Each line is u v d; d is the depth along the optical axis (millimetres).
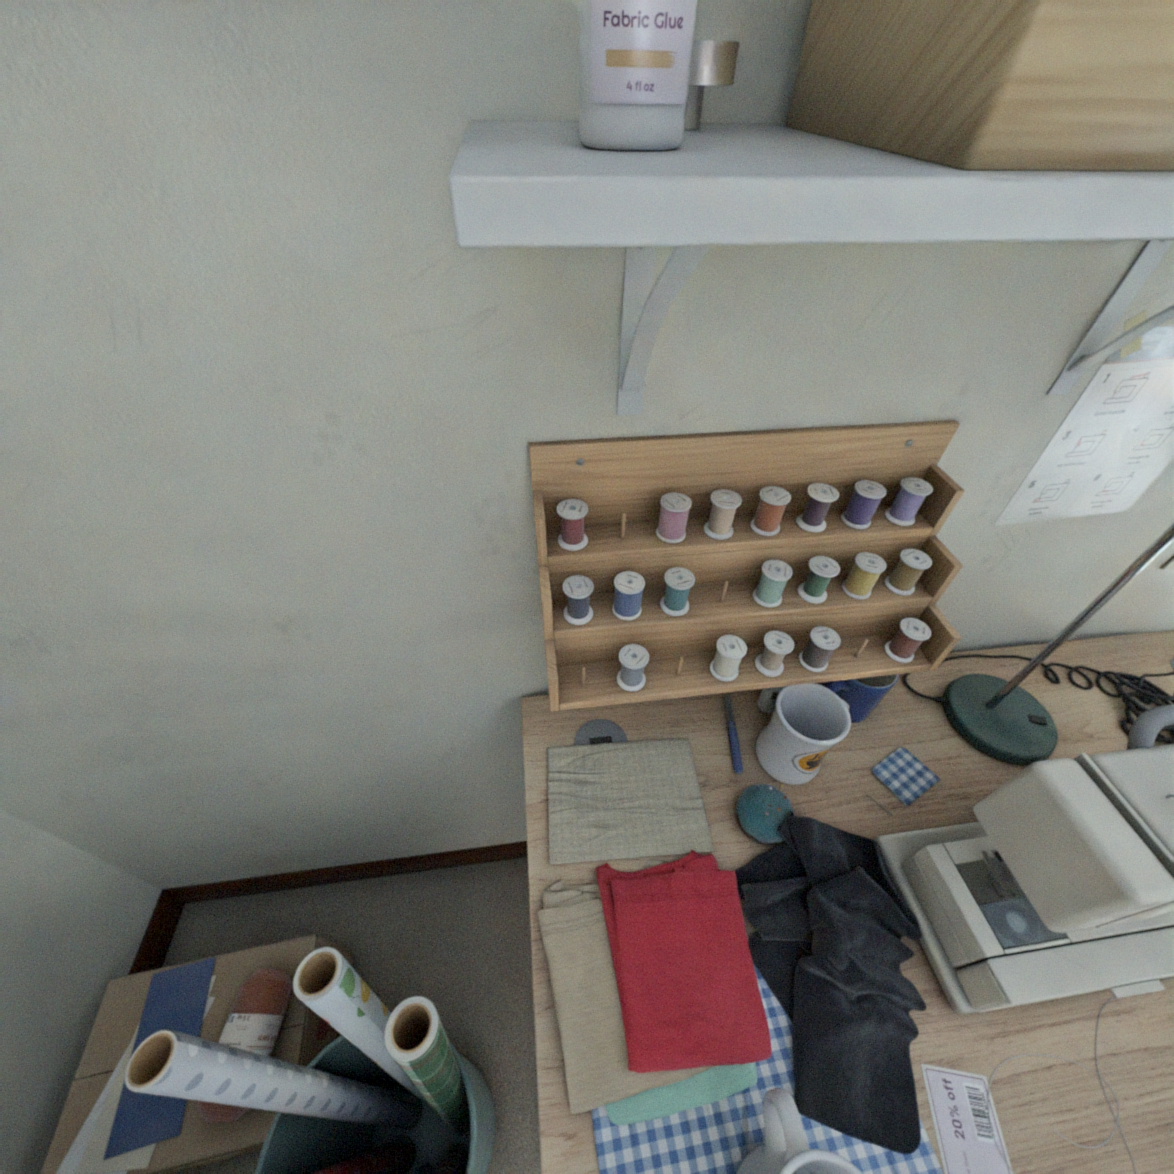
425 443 494
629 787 688
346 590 614
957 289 458
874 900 574
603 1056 490
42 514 494
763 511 554
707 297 435
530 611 683
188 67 306
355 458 496
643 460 529
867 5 256
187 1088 502
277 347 418
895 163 223
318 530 548
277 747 833
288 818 1017
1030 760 714
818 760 657
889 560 614
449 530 571
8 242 351
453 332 428
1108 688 817
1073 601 838
